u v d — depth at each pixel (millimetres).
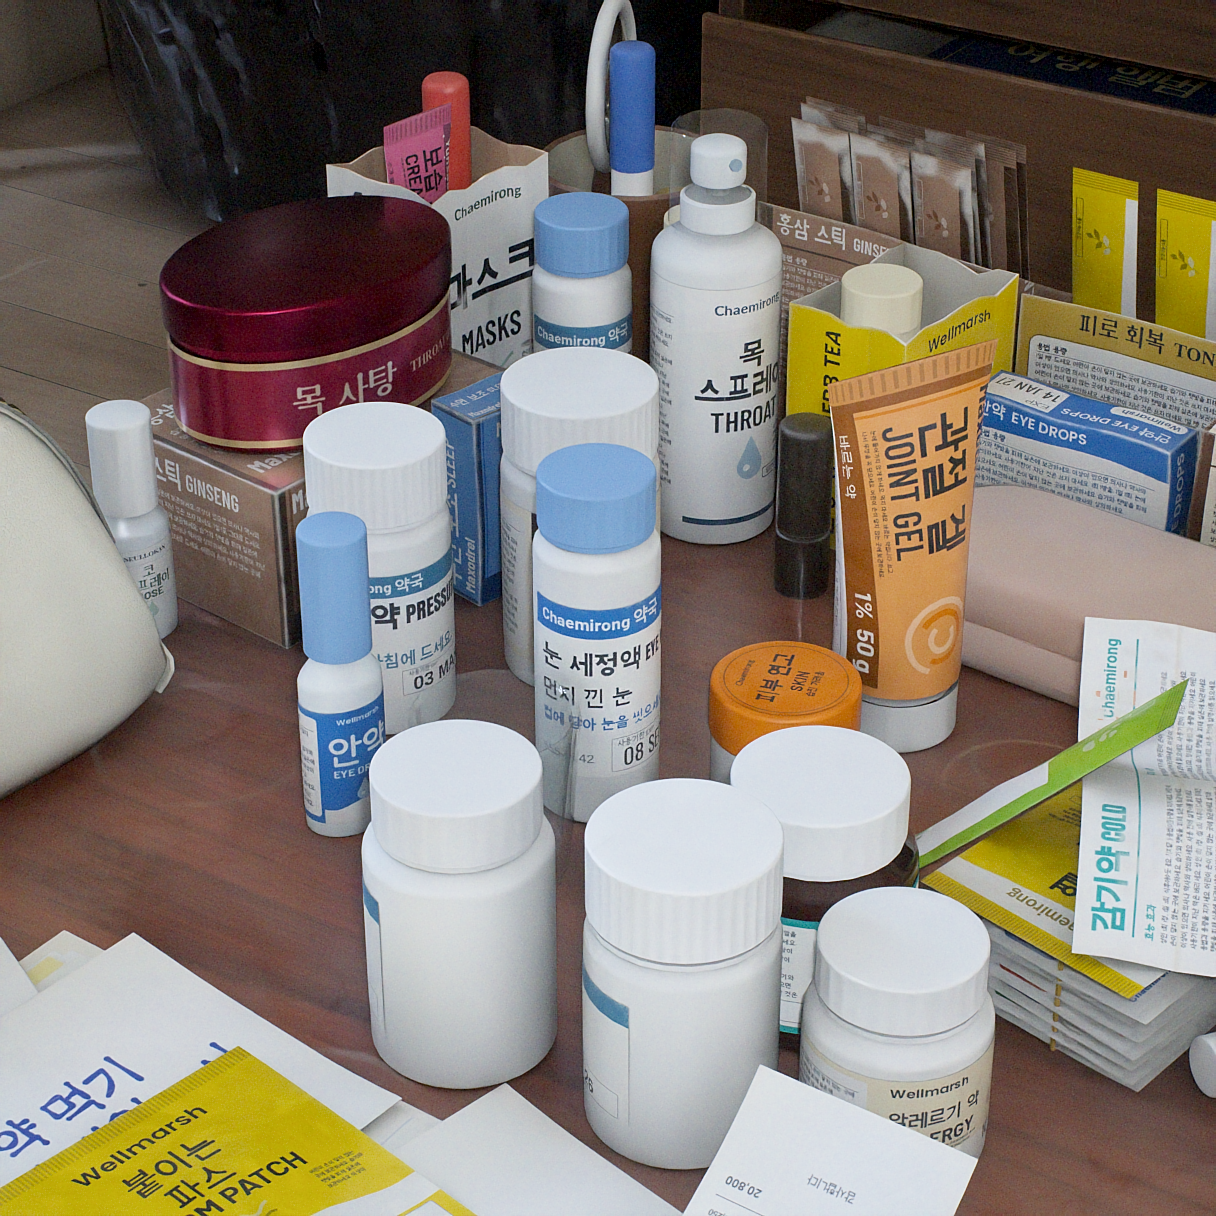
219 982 798
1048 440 963
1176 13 1643
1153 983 753
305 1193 708
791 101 1800
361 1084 753
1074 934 751
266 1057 762
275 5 1869
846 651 884
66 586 863
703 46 1817
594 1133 744
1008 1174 731
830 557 997
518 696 922
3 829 860
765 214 1048
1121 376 986
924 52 2016
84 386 1832
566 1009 787
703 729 905
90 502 889
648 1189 726
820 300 979
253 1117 733
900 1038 702
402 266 937
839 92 1779
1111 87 1899
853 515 855
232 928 819
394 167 1001
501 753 740
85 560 870
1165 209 967
